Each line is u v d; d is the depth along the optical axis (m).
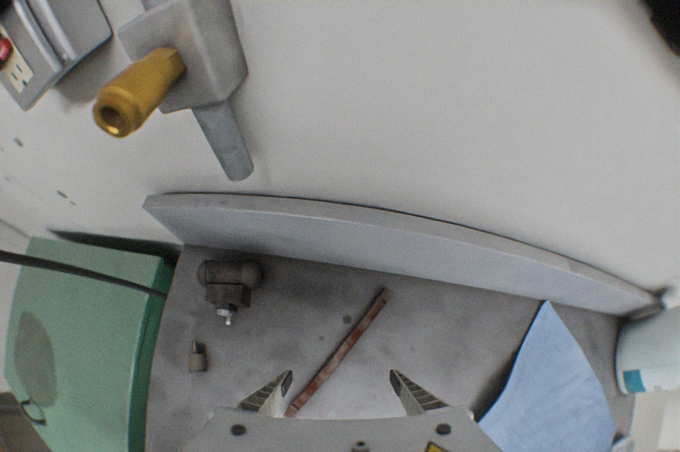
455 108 0.098
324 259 0.275
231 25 0.062
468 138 0.114
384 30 0.066
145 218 0.297
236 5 0.055
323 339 0.260
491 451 0.054
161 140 0.146
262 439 0.073
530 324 0.254
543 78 0.056
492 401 0.228
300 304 0.272
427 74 0.084
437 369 0.245
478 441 0.061
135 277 0.294
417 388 0.146
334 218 0.191
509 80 0.068
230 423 0.082
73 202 0.253
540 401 0.217
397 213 0.191
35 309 0.282
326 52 0.083
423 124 0.115
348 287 0.277
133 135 0.136
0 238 0.415
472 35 0.055
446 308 0.266
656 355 0.115
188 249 0.299
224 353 0.257
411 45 0.071
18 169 0.131
